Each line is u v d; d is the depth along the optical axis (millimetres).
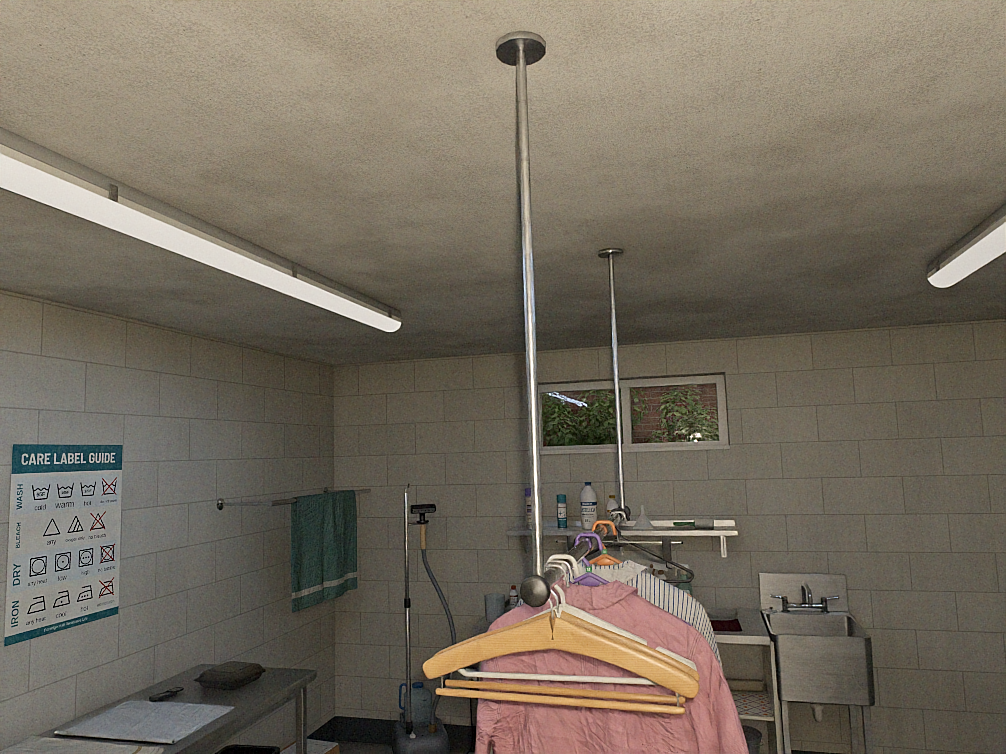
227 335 3546
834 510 3891
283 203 1745
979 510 3708
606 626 1153
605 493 4229
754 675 3912
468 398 4512
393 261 2294
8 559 2464
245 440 3807
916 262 2512
